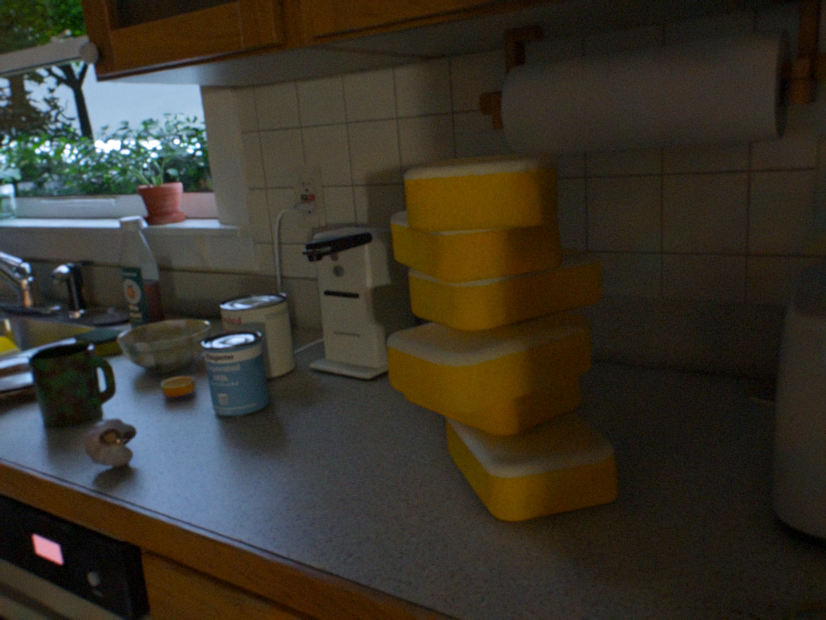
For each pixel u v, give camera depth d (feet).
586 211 3.418
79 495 2.552
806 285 2.118
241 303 3.692
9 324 5.567
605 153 3.304
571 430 2.319
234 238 4.781
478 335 2.207
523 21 2.646
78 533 2.760
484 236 2.122
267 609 2.210
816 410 1.804
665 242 3.248
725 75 2.242
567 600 1.768
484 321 2.241
